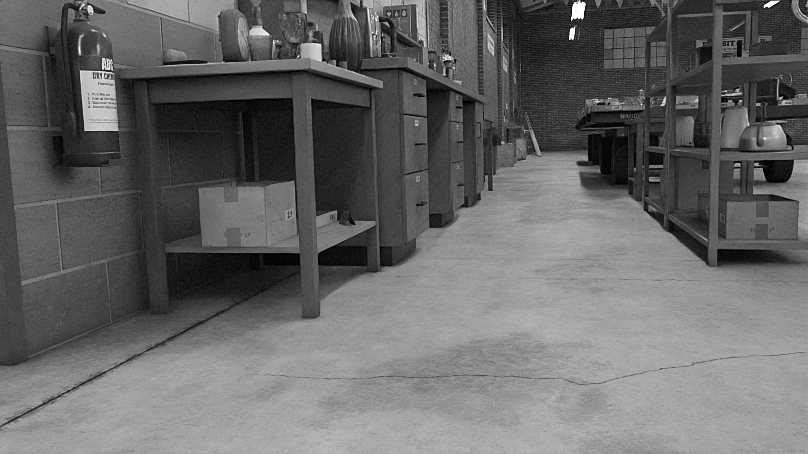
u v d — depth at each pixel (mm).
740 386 1522
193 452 1270
